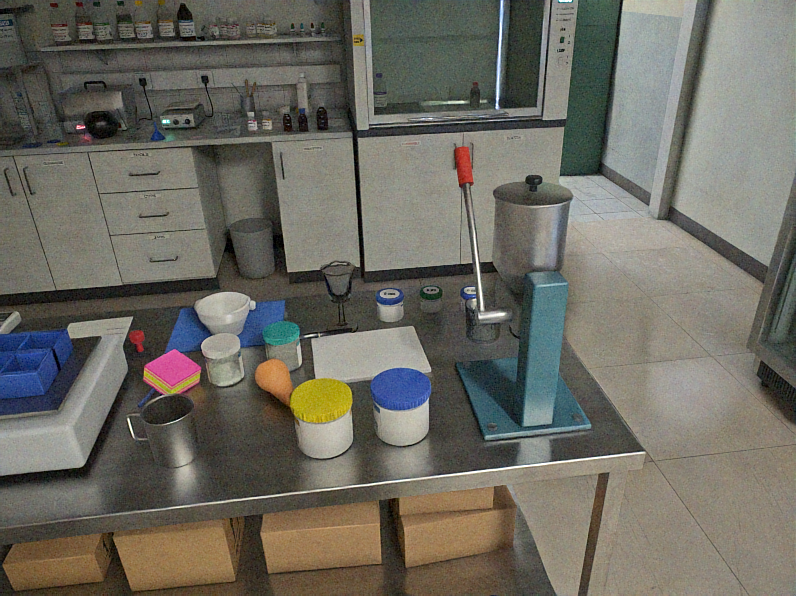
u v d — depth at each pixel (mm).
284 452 1074
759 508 2021
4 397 1035
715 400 2530
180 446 1031
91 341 1198
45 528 952
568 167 5330
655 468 2194
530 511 2032
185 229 3283
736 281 3482
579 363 1296
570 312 3209
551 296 976
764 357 2457
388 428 1067
